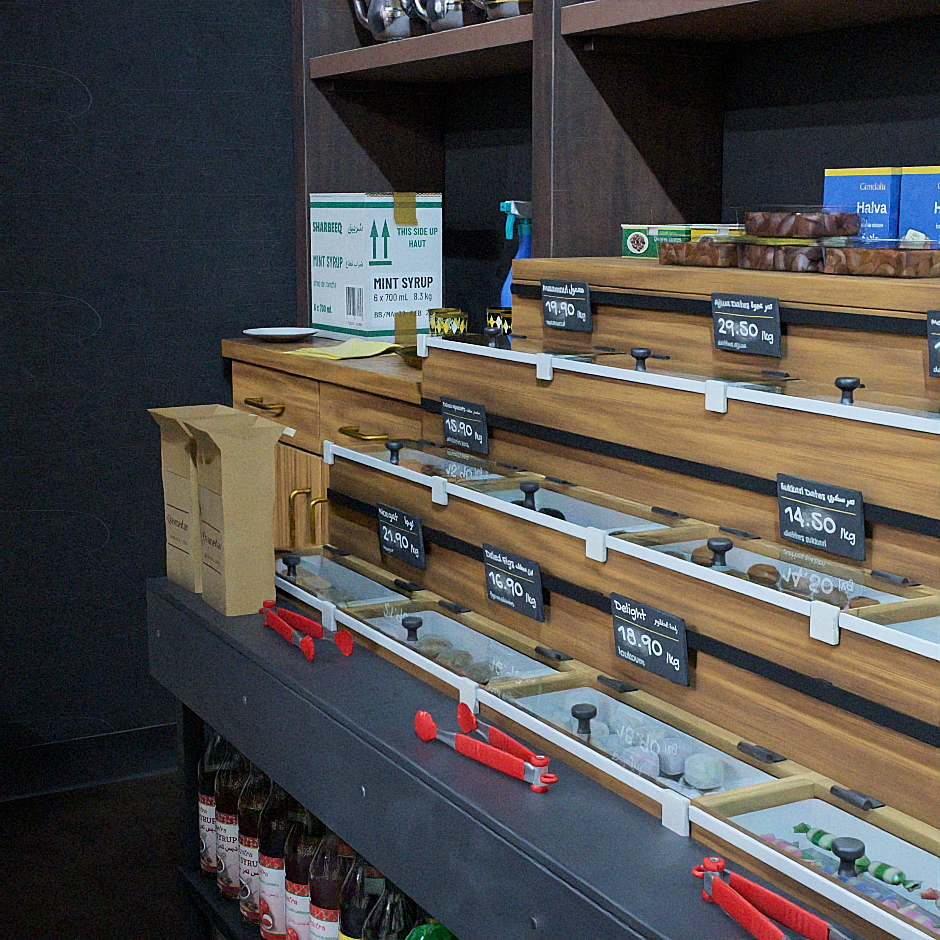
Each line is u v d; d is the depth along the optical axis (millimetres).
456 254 3285
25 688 3097
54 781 3149
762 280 1823
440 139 3283
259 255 3195
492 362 2095
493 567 1792
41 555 3072
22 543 3051
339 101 3163
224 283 3169
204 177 3116
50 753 3138
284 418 2907
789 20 2123
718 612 1455
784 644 1374
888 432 1451
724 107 2469
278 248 3213
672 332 1986
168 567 2118
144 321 3101
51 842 2901
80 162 2995
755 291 1836
